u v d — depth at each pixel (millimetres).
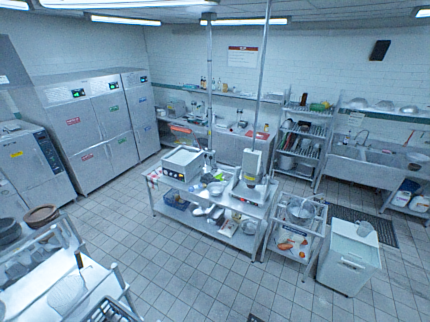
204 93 4774
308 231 2126
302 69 3616
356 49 3163
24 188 2917
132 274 2602
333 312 2276
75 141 3271
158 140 4996
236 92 4352
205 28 4065
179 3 927
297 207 2539
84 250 2000
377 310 2310
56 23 3353
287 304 2331
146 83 4217
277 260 2782
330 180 4329
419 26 2762
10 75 2312
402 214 3532
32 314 1009
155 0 944
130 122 4118
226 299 2367
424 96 3075
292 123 3998
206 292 2429
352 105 3249
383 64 3106
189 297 2381
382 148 3598
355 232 2286
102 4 1094
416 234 3188
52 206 1741
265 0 1337
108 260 2759
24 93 2852
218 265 2715
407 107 3010
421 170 3080
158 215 3453
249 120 4565
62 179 3320
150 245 2961
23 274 1636
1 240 1467
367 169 3249
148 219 3376
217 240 3047
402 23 2845
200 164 2921
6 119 3129
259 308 2293
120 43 4341
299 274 2622
